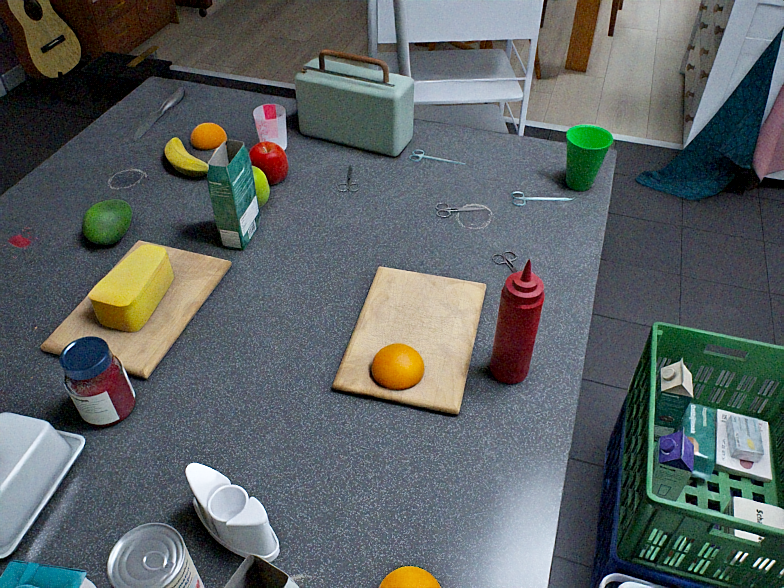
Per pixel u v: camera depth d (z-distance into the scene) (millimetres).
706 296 2393
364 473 859
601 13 4203
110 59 3376
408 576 729
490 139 1431
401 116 1326
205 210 1256
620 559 1444
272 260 1154
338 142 1411
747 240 2615
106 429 908
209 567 772
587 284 1109
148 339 1003
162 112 1502
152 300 1035
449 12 2342
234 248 1172
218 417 921
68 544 792
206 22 4120
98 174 1341
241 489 775
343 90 1321
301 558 779
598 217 1237
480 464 868
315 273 1130
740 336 2256
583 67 3617
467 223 1226
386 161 1372
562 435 899
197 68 3678
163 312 1043
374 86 1306
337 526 808
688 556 1359
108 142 1426
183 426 911
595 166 1249
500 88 2638
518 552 784
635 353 2203
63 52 3429
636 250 2574
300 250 1173
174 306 1052
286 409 930
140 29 3781
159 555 671
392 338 1003
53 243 1188
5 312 1066
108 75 3260
